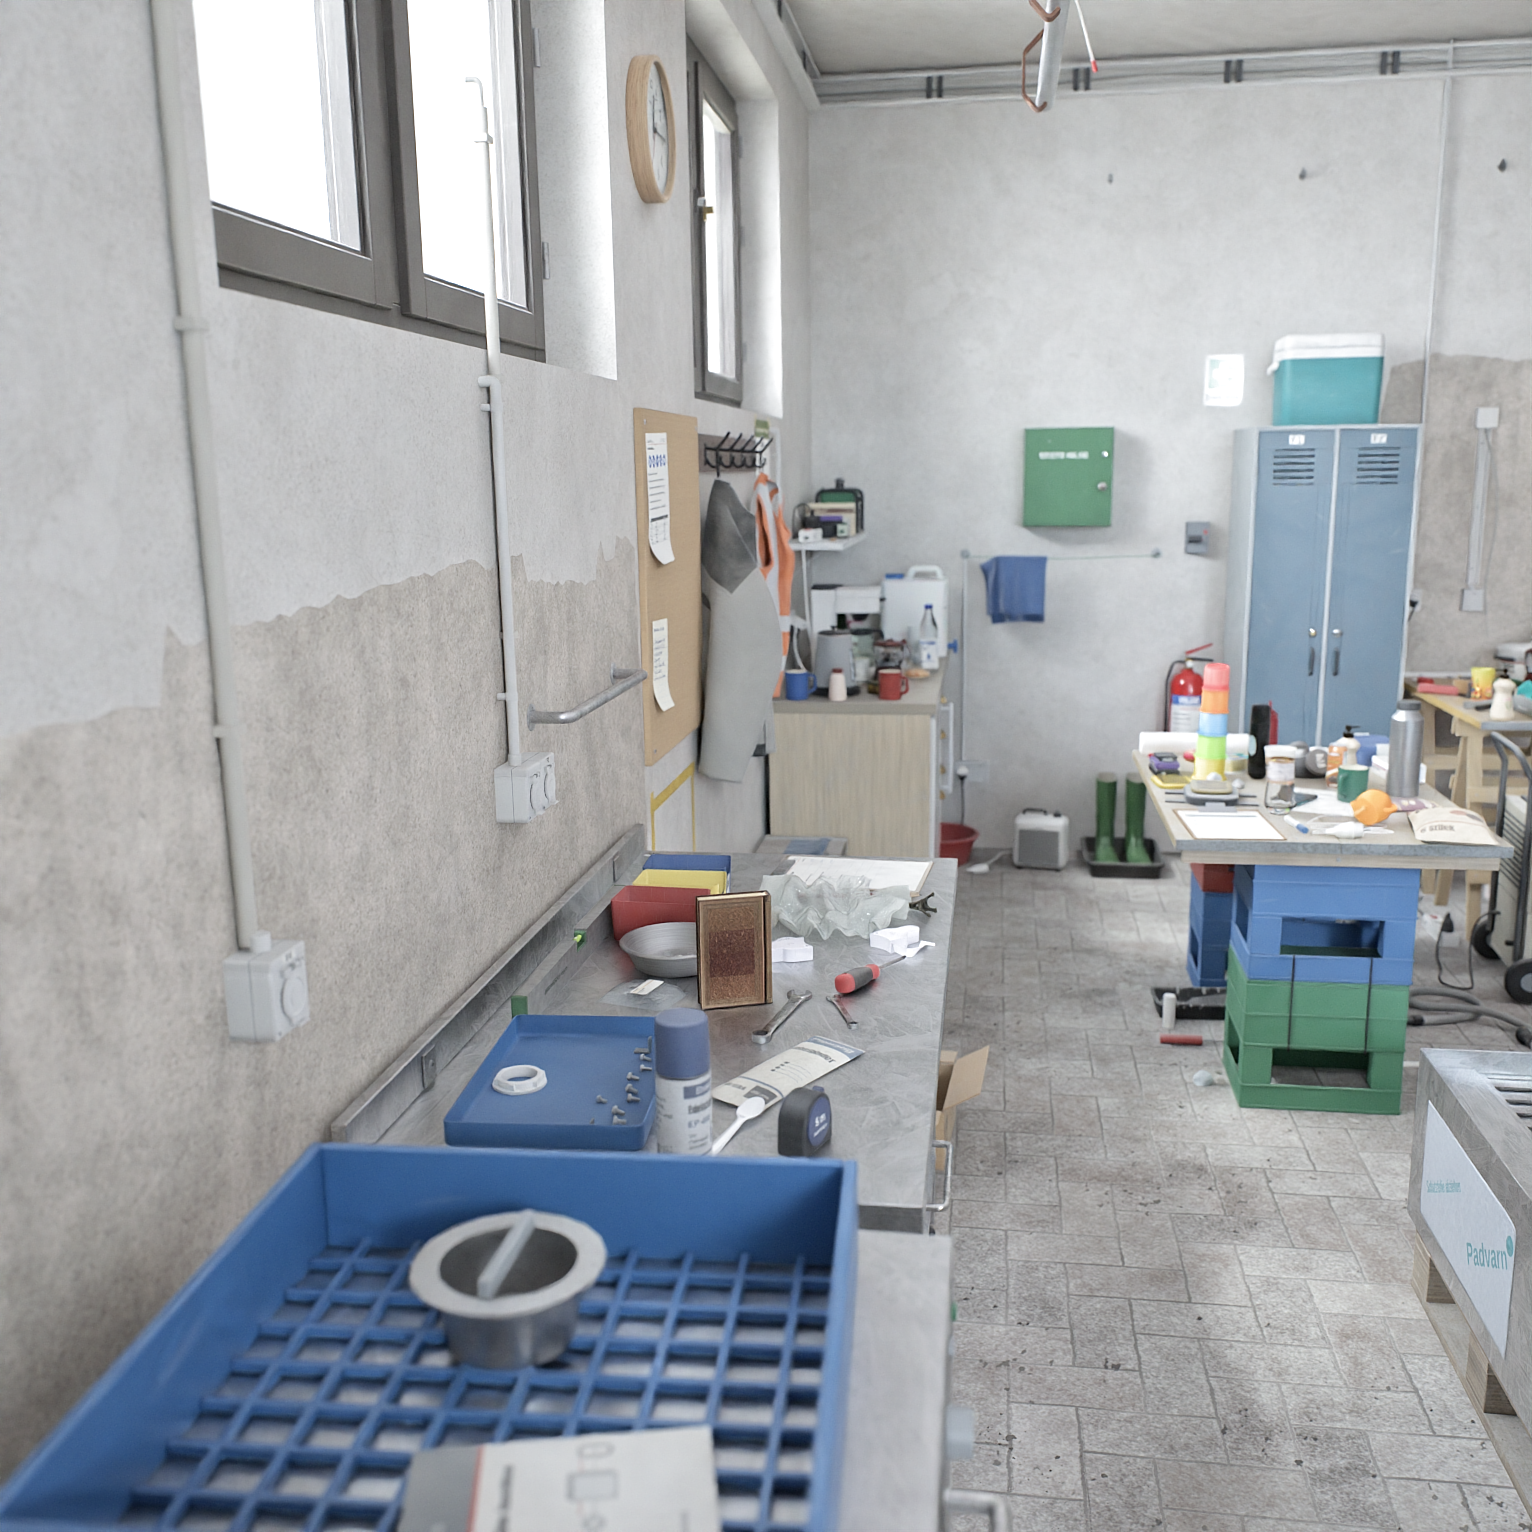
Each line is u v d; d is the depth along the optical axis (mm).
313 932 1702
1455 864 3580
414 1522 959
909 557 6258
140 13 1334
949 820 6470
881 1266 1289
